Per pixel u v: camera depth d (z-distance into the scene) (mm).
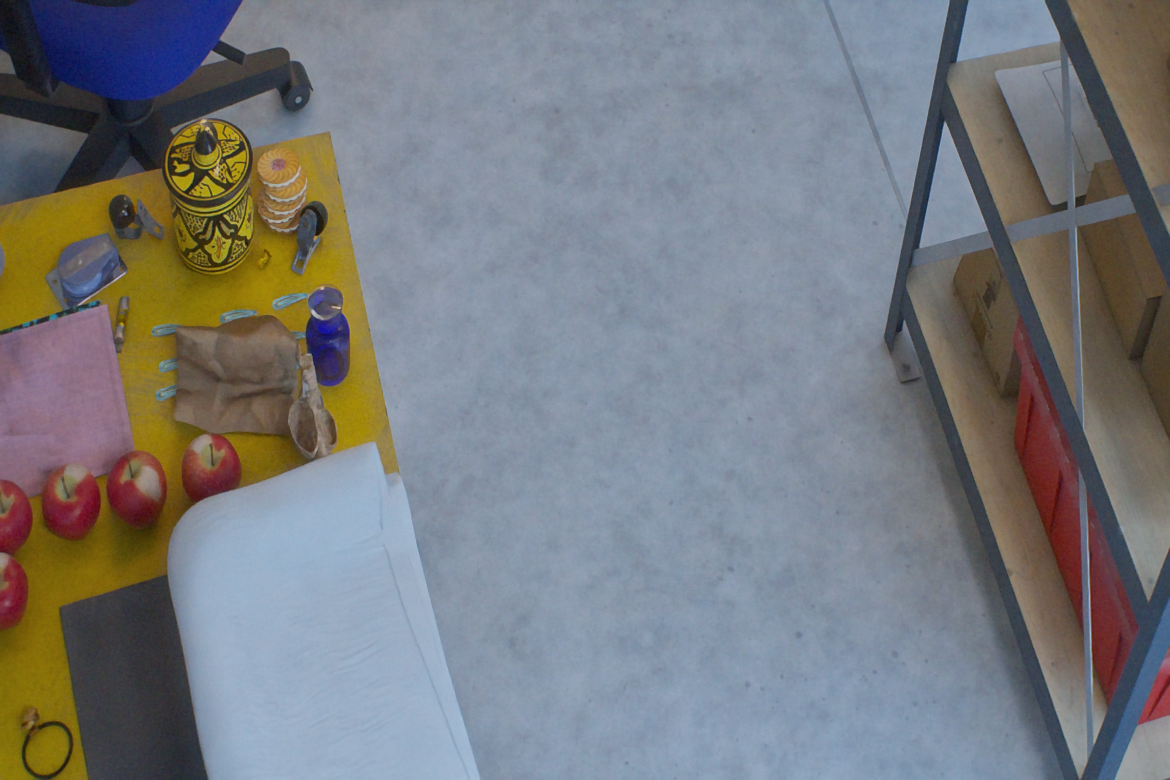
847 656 3608
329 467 2311
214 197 2702
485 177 4088
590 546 3692
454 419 3809
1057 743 3392
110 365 2730
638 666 3580
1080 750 3352
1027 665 3476
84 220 2849
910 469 3803
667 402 3849
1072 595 3470
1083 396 3165
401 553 2344
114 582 2574
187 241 2762
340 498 2304
